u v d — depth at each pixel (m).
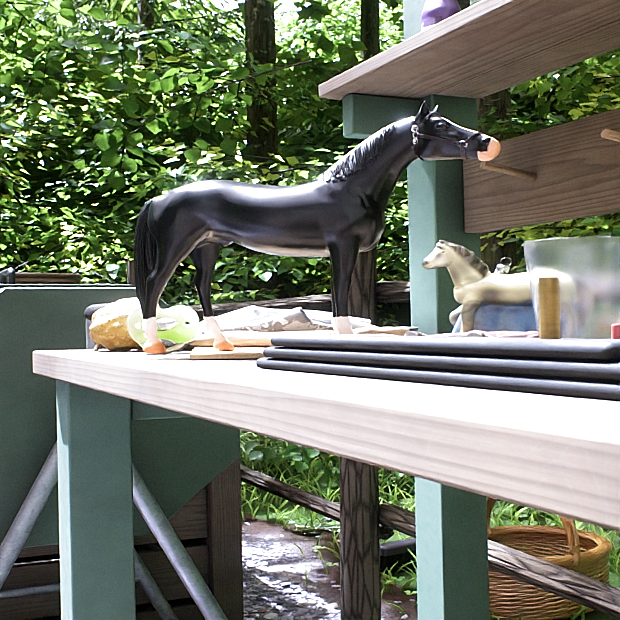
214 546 1.865
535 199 0.983
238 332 0.842
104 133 4.519
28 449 1.233
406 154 0.685
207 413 0.486
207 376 0.490
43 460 1.241
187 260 6.592
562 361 0.335
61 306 1.253
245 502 3.307
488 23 0.825
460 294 0.819
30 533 1.233
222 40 5.120
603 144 0.893
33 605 1.744
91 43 4.412
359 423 0.338
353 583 1.586
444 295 1.092
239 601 1.885
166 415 0.968
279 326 0.851
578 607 2.113
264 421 0.418
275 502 3.482
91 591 0.924
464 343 0.382
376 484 1.606
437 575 1.097
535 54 0.925
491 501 2.361
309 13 6.352
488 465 0.269
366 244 0.689
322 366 0.485
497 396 0.339
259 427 0.423
